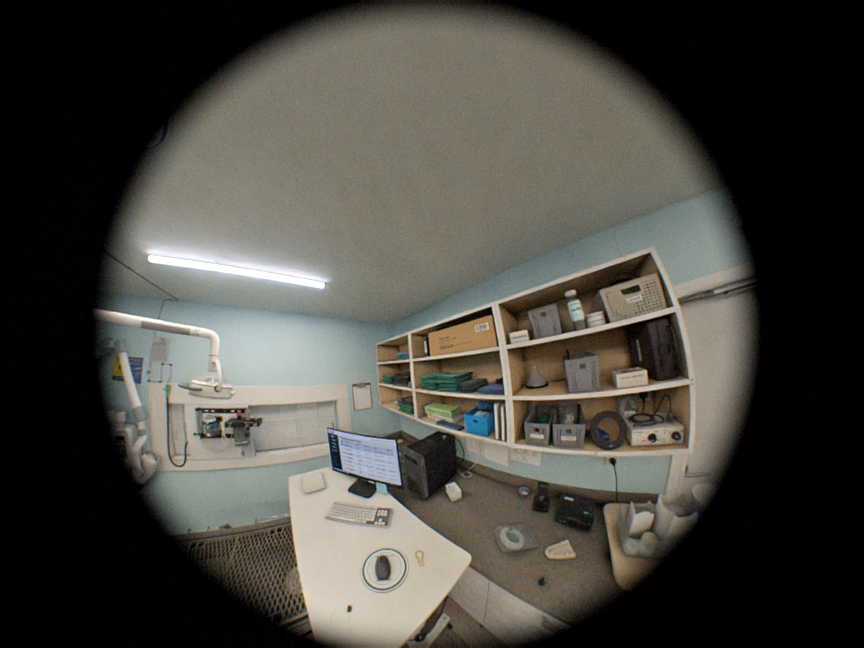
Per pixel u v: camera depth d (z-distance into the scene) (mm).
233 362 808
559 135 189
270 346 1081
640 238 345
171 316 419
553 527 318
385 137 243
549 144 223
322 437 1234
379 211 492
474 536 406
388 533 393
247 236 390
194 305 589
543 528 336
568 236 600
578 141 182
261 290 798
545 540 271
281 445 947
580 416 496
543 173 321
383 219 533
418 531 411
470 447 1049
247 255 481
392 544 335
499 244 723
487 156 302
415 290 1211
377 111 175
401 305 1497
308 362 1310
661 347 212
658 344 224
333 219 479
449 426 875
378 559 248
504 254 808
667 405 197
